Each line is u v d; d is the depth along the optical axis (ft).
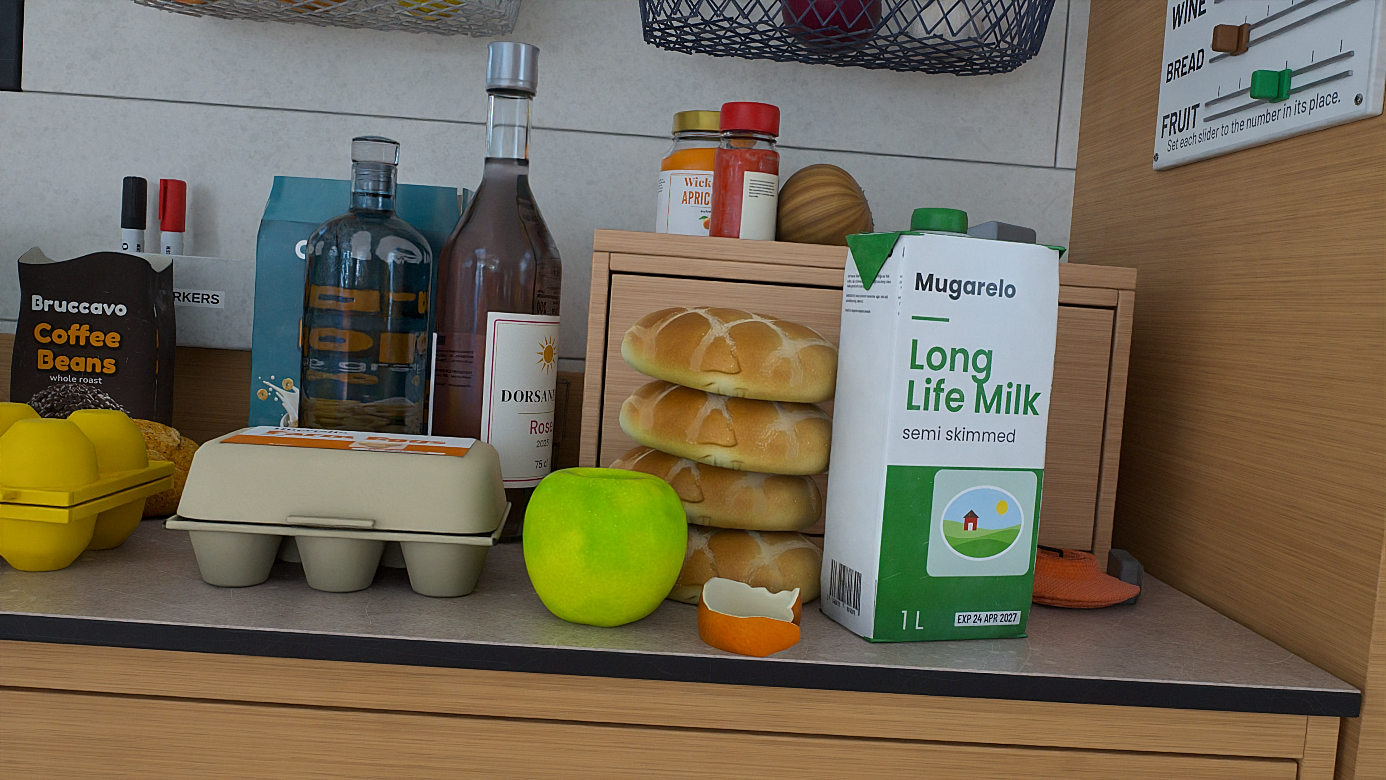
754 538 2.033
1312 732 1.799
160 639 1.678
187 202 3.152
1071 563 2.165
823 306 2.420
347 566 1.883
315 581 1.894
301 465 1.854
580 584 1.756
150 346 2.708
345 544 1.867
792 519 2.026
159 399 2.762
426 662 1.694
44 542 1.858
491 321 2.296
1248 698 1.744
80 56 3.114
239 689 1.734
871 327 1.855
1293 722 1.797
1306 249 2.050
